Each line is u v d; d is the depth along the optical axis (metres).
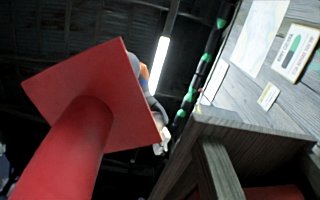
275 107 0.804
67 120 0.292
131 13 2.562
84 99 0.361
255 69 1.033
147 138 0.468
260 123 0.902
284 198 0.416
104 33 2.707
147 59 3.209
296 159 0.506
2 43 2.211
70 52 2.740
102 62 0.333
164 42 1.990
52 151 0.223
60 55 2.714
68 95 0.376
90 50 0.316
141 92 0.379
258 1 1.042
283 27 0.790
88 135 0.288
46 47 2.545
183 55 3.333
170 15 1.867
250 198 0.402
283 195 0.426
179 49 3.174
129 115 0.417
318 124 0.520
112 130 0.447
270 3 0.904
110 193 6.421
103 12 2.482
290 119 0.684
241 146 0.453
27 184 0.167
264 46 0.959
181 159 0.472
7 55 2.283
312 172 0.420
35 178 0.177
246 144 0.449
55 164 0.207
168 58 3.302
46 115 0.411
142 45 3.005
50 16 2.254
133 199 6.699
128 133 0.454
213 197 0.273
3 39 2.181
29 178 0.175
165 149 0.915
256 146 0.459
